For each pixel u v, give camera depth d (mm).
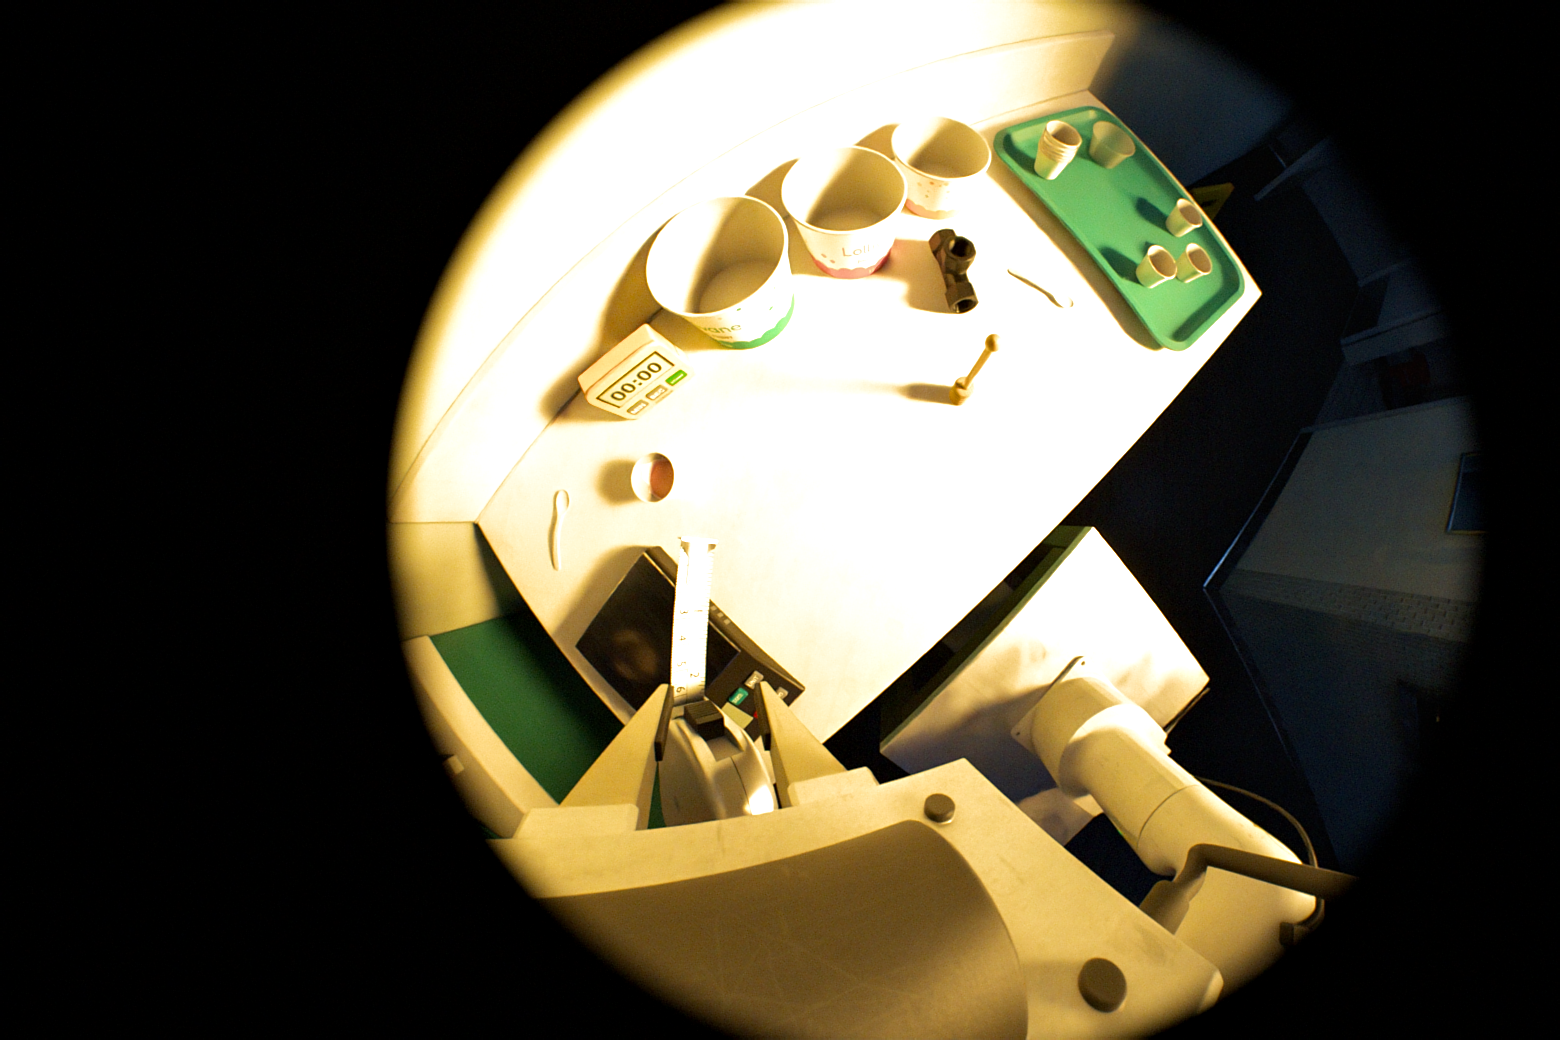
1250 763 1533
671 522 268
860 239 235
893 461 300
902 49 194
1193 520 1406
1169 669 396
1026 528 320
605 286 199
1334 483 1159
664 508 267
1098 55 281
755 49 138
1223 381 1447
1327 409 1629
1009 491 317
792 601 286
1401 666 658
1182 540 1395
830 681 291
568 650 248
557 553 243
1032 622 363
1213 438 1430
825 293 288
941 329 306
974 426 311
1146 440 1360
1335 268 1726
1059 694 350
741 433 278
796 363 285
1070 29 241
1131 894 1413
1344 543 954
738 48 131
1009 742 360
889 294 298
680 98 138
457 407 158
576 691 405
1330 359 1654
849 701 294
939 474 306
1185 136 727
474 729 235
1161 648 393
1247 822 158
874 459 297
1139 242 342
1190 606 1409
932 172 295
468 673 269
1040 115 325
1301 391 1575
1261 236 1552
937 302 305
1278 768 1593
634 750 62
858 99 209
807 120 202
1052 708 340
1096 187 333
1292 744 1494
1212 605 1432
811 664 289
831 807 50
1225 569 1385
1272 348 1529
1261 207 1570
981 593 313
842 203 274
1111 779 246
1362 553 867
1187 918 129
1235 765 1508
